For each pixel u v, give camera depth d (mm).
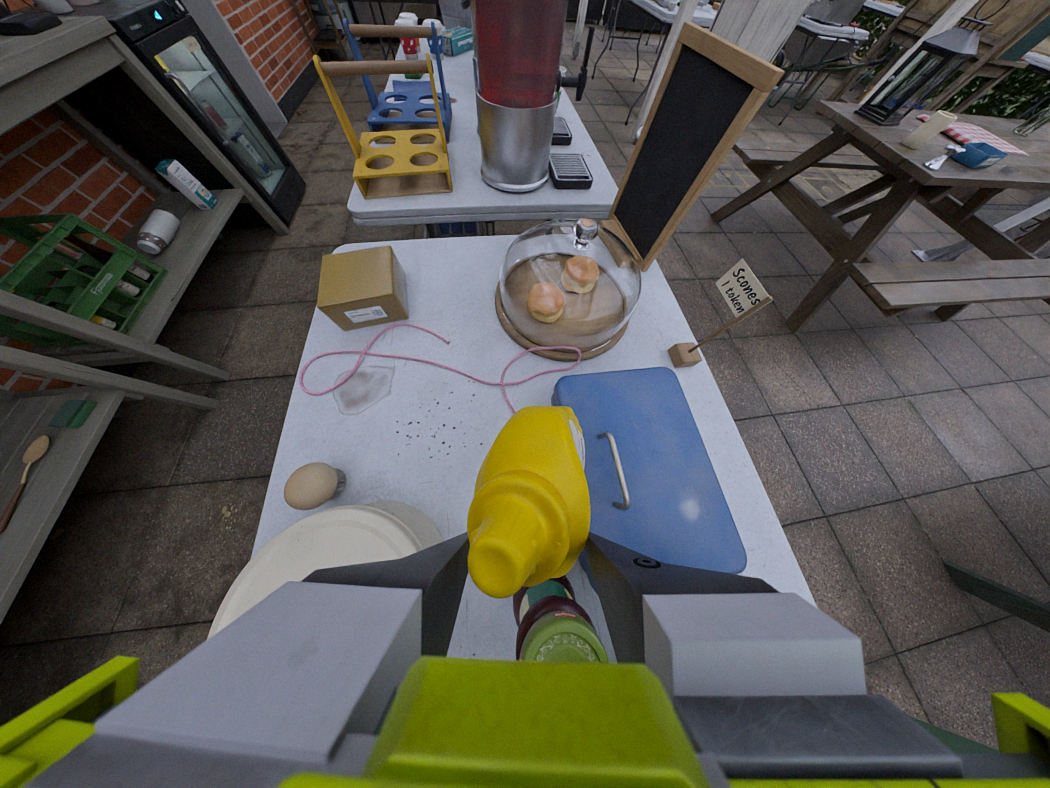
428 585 59
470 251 501
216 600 785
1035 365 1410
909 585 894
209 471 948
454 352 401
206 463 959
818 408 1209
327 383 368
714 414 378
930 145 923
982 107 2908
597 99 2736
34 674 680
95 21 743
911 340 1436
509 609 268
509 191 588
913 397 1262
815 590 878
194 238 1084
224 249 1462
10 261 809
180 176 1044
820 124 2883
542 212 605
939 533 978
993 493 1060
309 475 265
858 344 1397
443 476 323
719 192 2015
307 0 2546
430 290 453
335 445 331
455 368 389
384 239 1554
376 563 70
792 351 1348
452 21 1078
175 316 1243
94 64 751
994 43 1865
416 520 269
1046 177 874
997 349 1448
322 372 375
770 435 1131
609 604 73
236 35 1717
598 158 694
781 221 1893
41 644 708
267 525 288
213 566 822
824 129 2821
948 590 891
